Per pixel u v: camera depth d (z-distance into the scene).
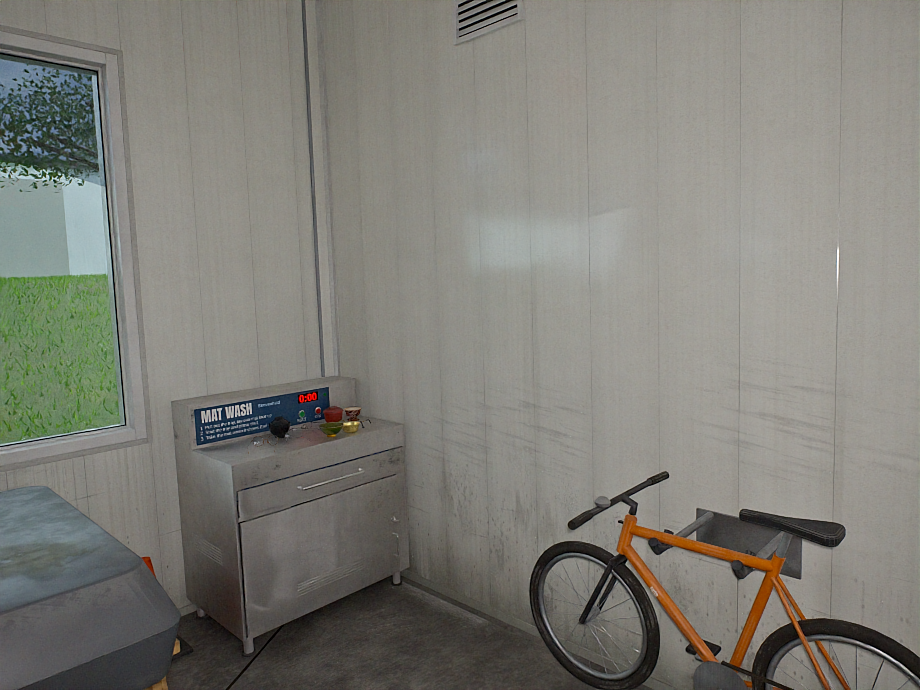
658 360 2.467
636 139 2.447
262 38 3.521
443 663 2.833
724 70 2.197
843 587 2.079
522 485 3.005
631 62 2.432
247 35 3.458
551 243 2.766
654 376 2.484
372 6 3.443
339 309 3.906
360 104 3.590
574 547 2.306
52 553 1.877
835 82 1.968
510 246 2.927
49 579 1.708
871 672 2.043
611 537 2.687
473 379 3.166
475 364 3.148
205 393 3.371
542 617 2.458
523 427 2.970
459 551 3.349
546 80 2.709
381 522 3.410
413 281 3.410
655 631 2.116
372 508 3.362
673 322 2.409
